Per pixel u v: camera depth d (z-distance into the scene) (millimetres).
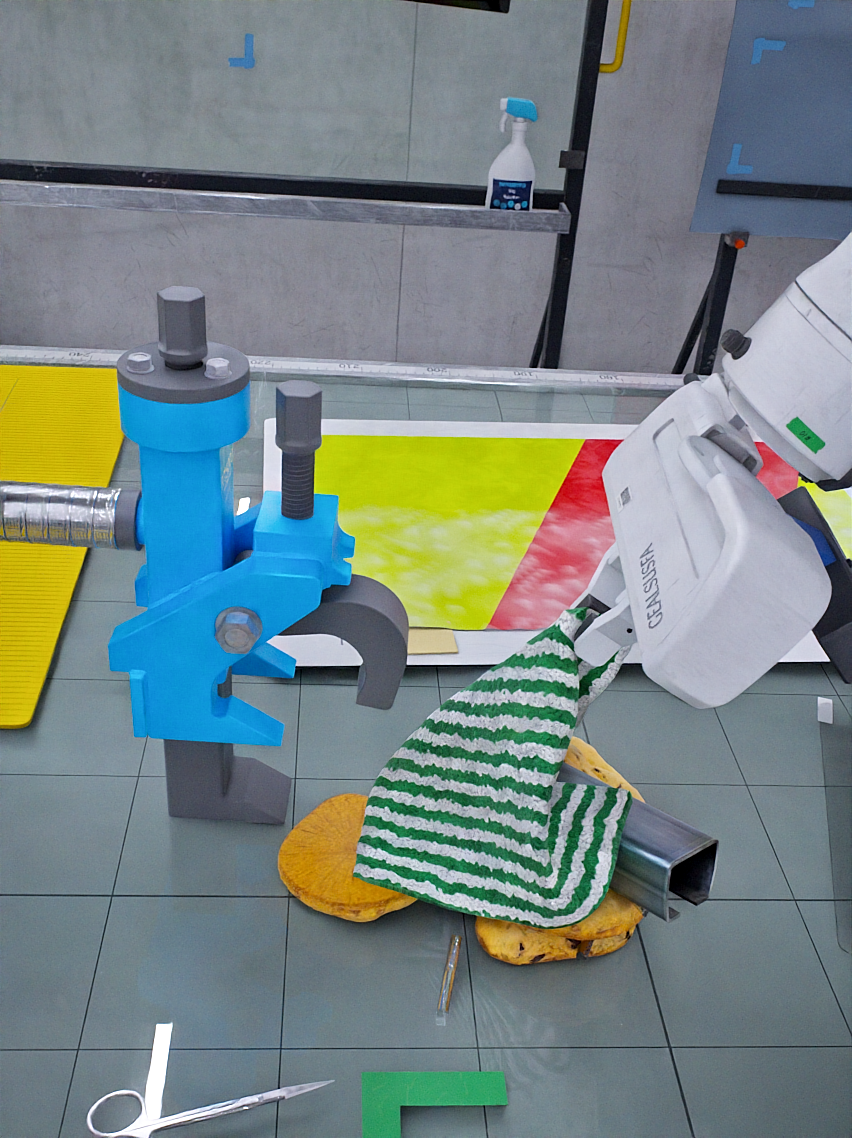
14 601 887
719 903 697
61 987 616
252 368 1312
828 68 2605
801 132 2678
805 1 2536
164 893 675
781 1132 574
